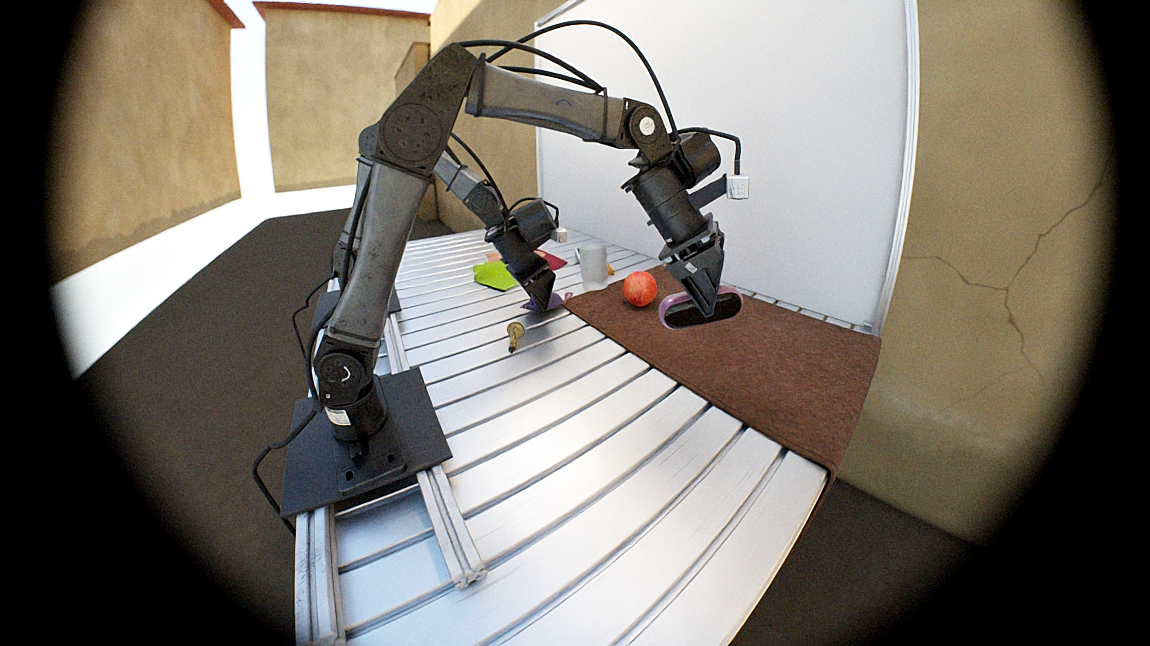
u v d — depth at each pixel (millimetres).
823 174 590
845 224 562
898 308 676
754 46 670
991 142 481
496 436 364
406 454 290
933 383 591
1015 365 437
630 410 411
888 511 618
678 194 395
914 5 389
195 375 1100
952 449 528
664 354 531
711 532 232
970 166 524
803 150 619
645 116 364
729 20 707
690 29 802
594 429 379
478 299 755
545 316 681
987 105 478
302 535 181
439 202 4658
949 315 571
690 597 176
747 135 722
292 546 554
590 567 209
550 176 1487
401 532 225
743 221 757
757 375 451
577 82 349
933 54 553
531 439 362
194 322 1539
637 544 228
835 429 317
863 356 443
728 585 180
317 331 304
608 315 674
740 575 187
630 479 302
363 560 193
